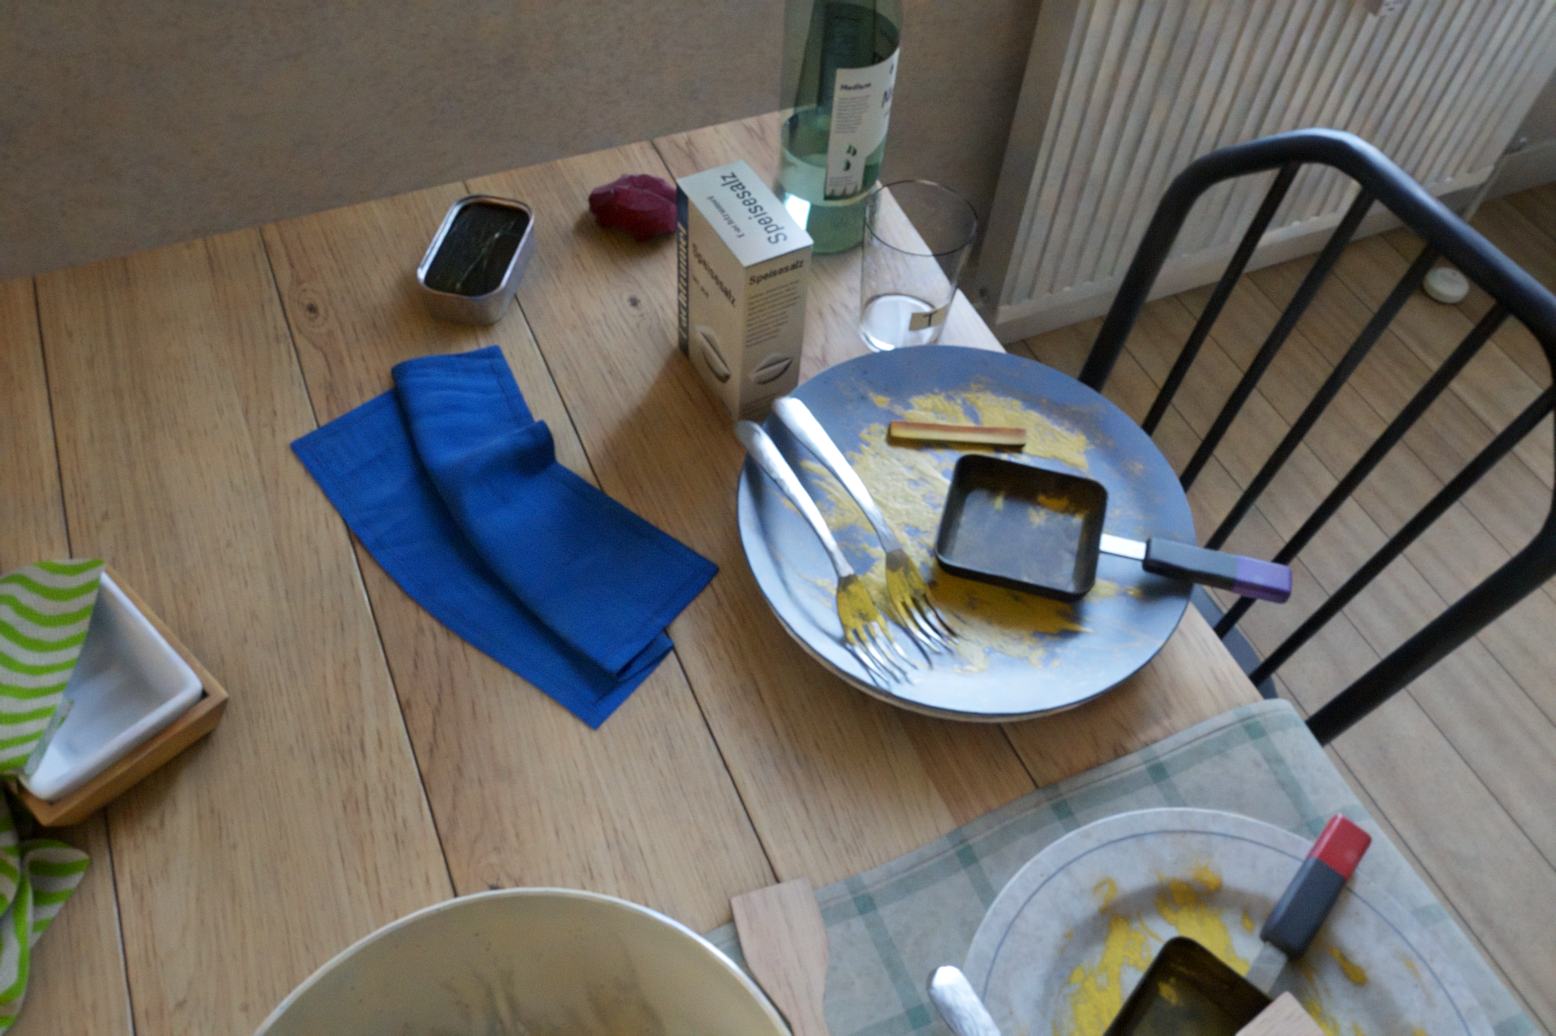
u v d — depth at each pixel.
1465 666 1.618
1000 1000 0.575
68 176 1.116
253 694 0.668
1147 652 0.670
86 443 0.763
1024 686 0.659
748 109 1.381
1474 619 0.839
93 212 1.152
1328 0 1.489
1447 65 1.685
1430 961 0.596
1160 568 0.694
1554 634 1.657
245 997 0.575
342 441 0.775
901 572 0.695
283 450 0.769
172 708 0.608
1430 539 1.742
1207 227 1.739
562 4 1.191
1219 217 1.739
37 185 1.111
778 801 0.650
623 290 0.873
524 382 0.815
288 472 0.759
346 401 0.796
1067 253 1.648
